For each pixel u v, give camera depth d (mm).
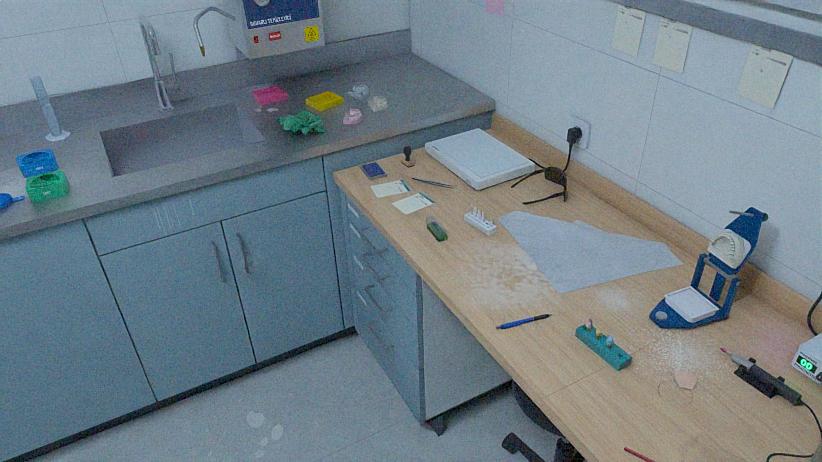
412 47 2581
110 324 1862
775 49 1213
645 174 1634
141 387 2033
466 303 1424
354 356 2384
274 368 2344
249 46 2018
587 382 1220
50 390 1874
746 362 1218
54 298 1736
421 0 2399
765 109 1282
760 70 1262
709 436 1110
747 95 1303
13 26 1888
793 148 1254
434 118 2056
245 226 1924
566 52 1762
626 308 1396
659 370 1241
